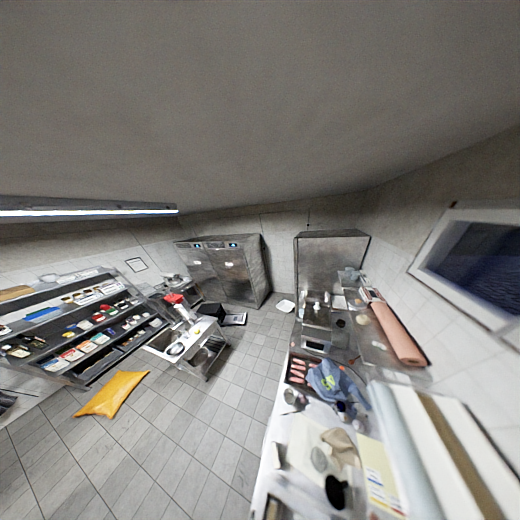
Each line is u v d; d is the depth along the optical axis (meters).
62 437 1.310
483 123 0.359
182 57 0.150
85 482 1.061
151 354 2.070
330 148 0.414
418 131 0.366
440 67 0.192
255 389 1.524
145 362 1.957
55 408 1.537
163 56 0.147
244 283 2.399
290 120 0.270
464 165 0.523
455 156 0.563
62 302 1.697
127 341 2.194
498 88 0.242
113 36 0.128
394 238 0.953
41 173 0.385
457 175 0.547
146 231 2.463
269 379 1.603
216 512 0.903
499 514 0.299
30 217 1.132
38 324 1.331
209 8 0.117
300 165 0.539
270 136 0.318
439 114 0.301
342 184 1.083
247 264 2.166
